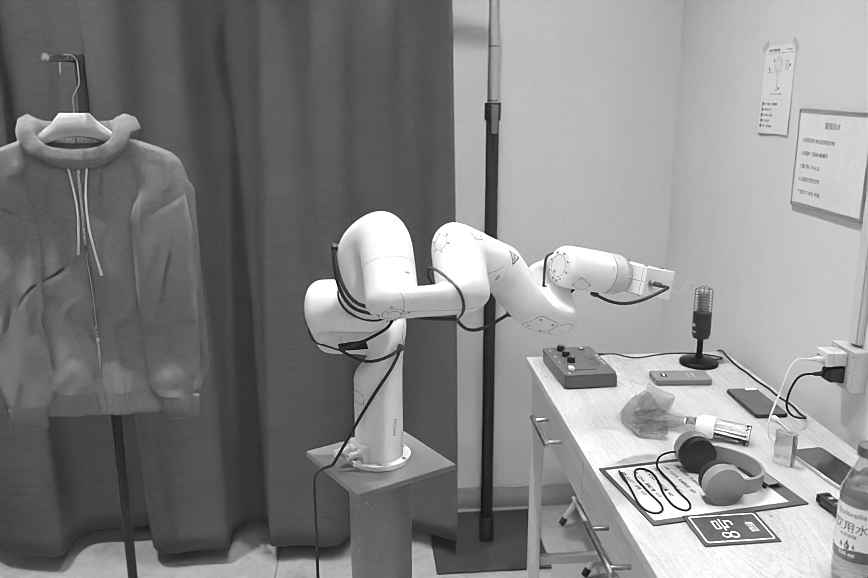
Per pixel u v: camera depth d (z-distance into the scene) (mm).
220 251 2495
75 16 2245
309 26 2182
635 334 2831
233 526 2655
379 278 1264
